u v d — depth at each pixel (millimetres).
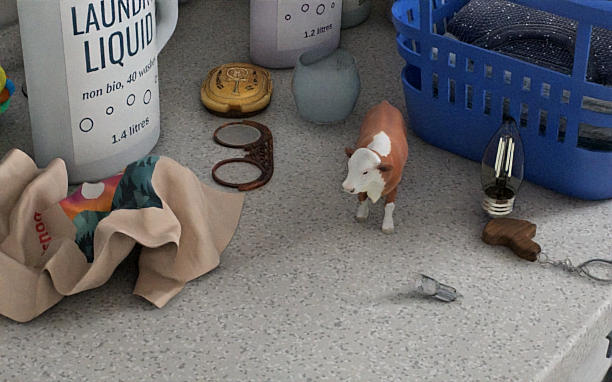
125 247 746
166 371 694
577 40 799
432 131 947
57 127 853
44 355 704
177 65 1092
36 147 874
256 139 964
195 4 1234
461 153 939
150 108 915
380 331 737
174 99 1027
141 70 884
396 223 853
